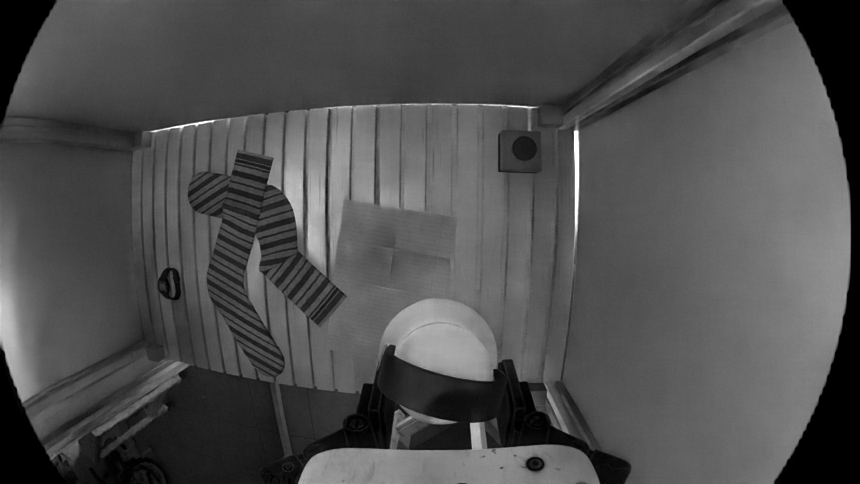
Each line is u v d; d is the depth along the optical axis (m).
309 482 0.096
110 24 0.208
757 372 0.172
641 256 0.401
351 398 1.544
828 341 0.088
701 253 0.274
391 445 1.203
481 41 0.365
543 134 0.641
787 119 0.142
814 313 0.116
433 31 0.345
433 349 0.161
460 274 0.676
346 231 0.685
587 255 0.597
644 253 0.393
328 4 0.278
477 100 0.619
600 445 0.445
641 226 0.403
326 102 0.629
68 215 0.511
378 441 0.144
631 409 0.377
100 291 0.613
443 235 0.672
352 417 0.145
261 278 0.708
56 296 0.465
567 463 0.099
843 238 0.083
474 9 0.291
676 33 0.237
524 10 0.284
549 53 0.380
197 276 0.731
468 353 0.161
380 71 0.474
